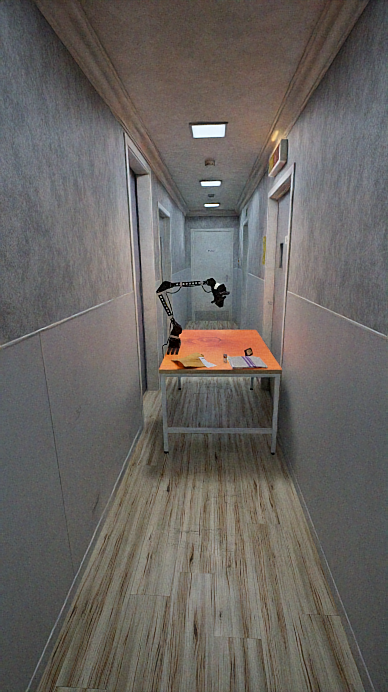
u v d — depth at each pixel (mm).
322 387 1622
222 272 7451
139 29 1432
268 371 2318
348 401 1309
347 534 1315
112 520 1898
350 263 1306
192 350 2808
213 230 7205
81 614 1398
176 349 2774
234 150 3074
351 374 1282
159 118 2349
